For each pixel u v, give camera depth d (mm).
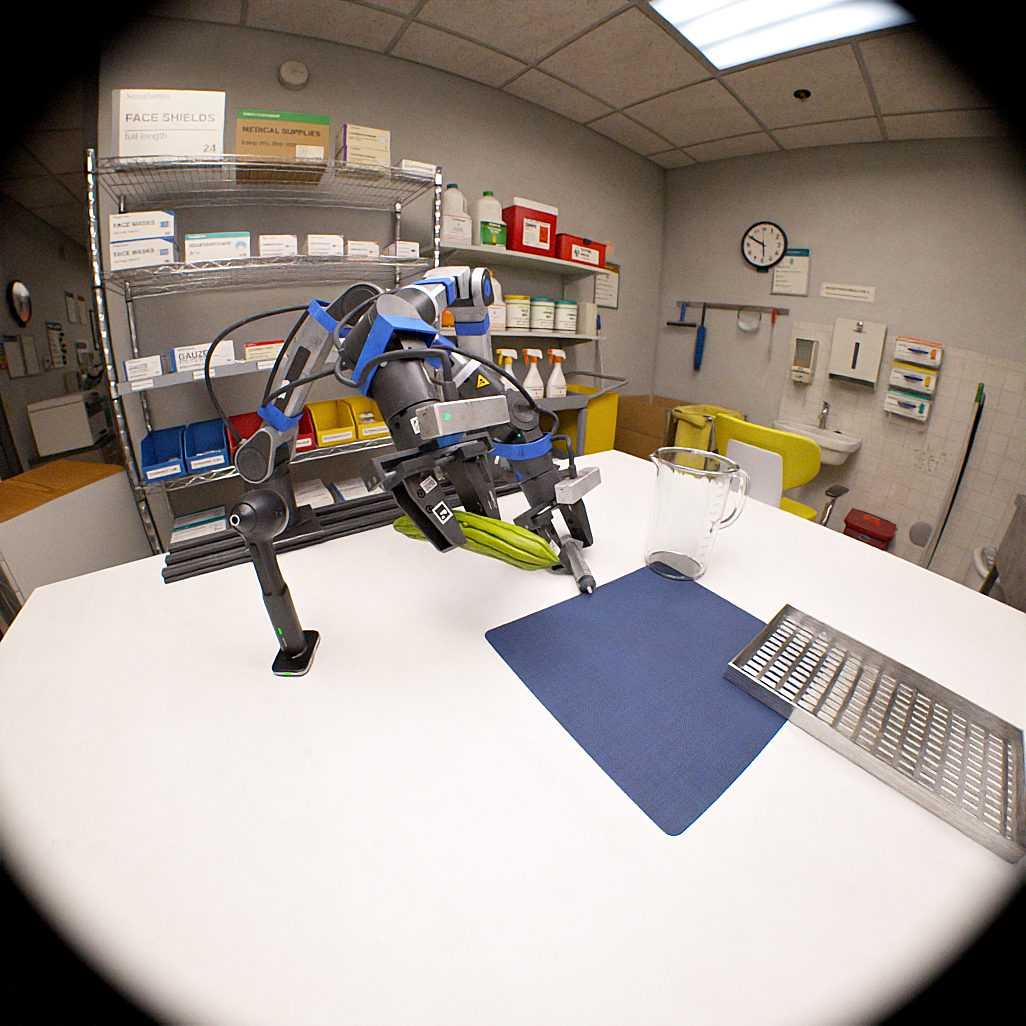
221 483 1495
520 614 489
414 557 602
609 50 1132
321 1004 127
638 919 184
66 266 2163
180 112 674
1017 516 928
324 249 1111
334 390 1680
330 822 238
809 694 351
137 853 175
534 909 194
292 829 227
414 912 187
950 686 322
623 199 2227
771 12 748
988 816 183
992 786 203
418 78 1282
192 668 354
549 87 1457
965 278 1216
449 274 495
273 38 894
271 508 330
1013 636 373
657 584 548
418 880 208
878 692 334
